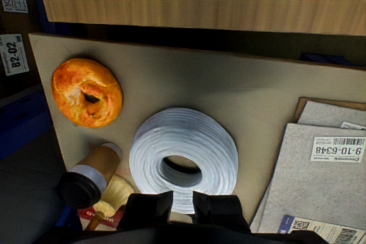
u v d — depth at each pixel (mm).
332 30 202
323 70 255
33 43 323
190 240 91
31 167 885
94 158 334
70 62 294
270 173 343
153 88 315
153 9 227
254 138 319
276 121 298
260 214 377
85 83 298
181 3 218
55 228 113
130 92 327
